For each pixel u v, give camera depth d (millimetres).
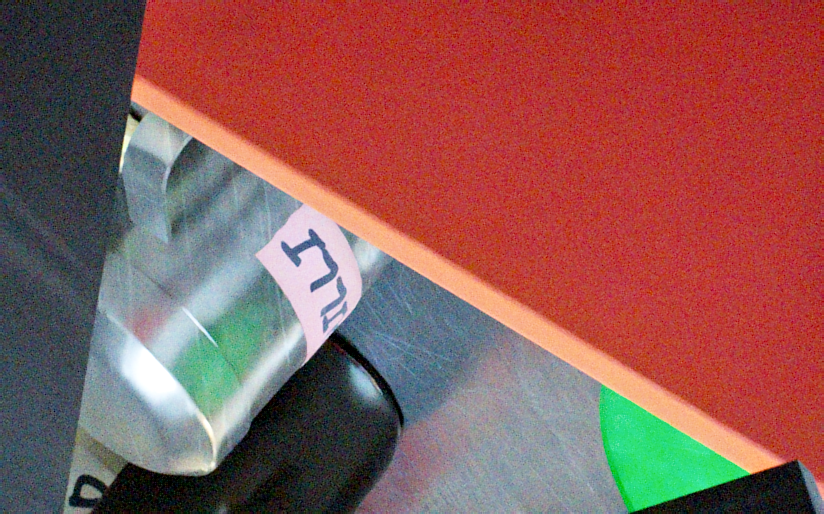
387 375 630
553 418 578
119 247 489
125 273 483
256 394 503
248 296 493
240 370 494
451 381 604
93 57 52
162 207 478
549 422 582
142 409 487
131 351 479
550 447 593
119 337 478
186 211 494
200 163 502
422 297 577
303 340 511
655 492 497
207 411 487
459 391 605
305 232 502
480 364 584
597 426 564
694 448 472
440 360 599
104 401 496
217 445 496
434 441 643
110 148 50
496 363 577
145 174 475
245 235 495
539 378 566
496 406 596
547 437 589
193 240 491
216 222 494
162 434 491
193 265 488
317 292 507
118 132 51
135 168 476
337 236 508
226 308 489
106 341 480
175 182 499
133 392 484
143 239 490
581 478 594
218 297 489
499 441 612
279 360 505
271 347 500
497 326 560
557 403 570
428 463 659
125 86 53
